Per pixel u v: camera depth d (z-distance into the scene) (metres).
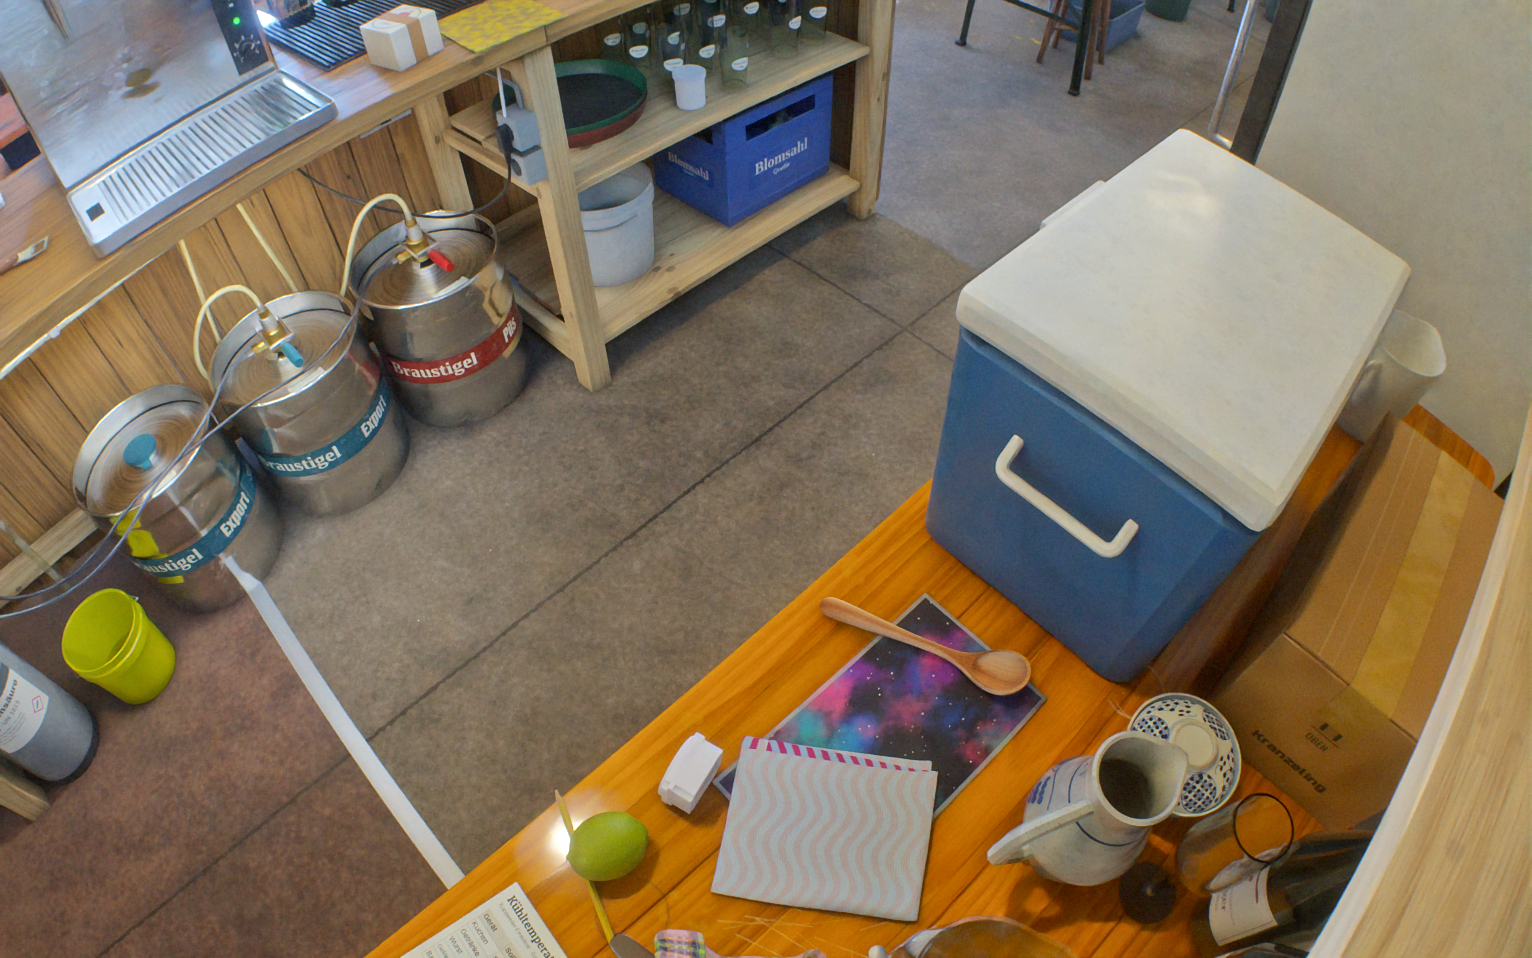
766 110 2.022
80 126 1.089
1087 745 0.780
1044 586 0.802
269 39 1.427
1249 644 0.755
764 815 0.762
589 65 1.898
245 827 1.563
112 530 1.489
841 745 0.798
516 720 1.664
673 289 2.111
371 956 0.714
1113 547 0.655
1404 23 0.729
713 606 1.774
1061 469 0.683
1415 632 0.605
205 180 1.092
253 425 1.685
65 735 1.557
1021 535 0.782
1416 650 0.596
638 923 0.723
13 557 1.761
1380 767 0.604
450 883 1.493
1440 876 0.232
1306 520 0.896
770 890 0.725
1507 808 0.240
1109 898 0.698
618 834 0.710
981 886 0.718
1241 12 3.461
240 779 1.619
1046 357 0.619
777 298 2.261
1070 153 2.624
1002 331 0.639
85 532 1.856
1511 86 0.657
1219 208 0.704
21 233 1.146
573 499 1.942
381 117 1.224
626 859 0.708
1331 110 0.894
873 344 2.148
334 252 1.963
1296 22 0.854
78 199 1.126
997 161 2.596
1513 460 0.933
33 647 1.821
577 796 0.790
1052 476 0.697
